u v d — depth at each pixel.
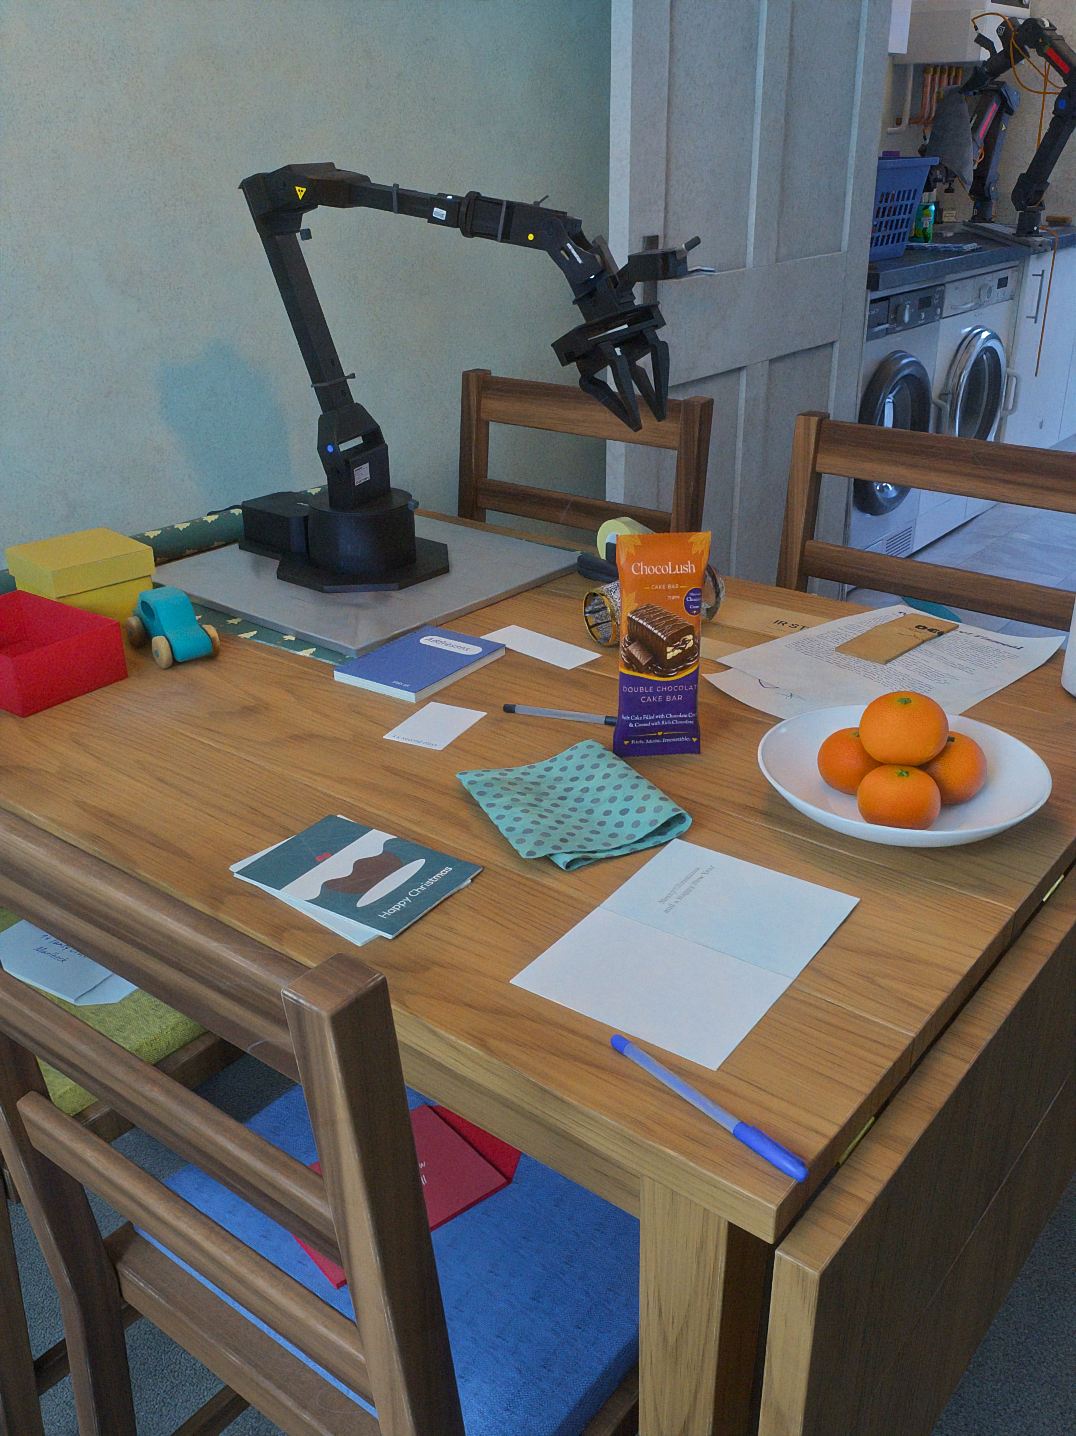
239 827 0.999
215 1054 1.241
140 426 1.641
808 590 2.991
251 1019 0.580
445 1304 0.919
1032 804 0.940
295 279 1.429
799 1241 0.656
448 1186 1.014
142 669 1.295
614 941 0.851
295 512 1.576
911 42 4.155
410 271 1.942
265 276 1.734
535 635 1.366
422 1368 0.647
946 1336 0.934
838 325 2.737
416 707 1.205
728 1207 0.662
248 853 0.962
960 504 4.220
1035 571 3.884
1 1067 0.857
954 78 4.565
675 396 2.332
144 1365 1.418
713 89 2.181
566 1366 0.872
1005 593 1.471
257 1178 0.661
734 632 1.356
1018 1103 0.922
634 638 1.048
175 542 1.606
